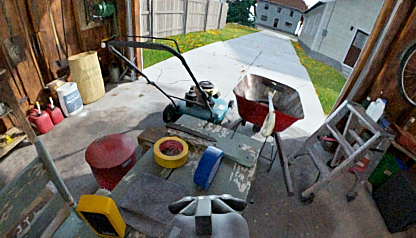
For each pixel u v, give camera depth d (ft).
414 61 2.691
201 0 20.459
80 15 5.325
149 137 2.203
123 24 6.767
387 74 3.524
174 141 1.931
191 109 5.669
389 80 3.588
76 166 4.590
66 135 5.441
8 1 2.913
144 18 13.903
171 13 16.790
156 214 1.448
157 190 1.601
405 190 3.238
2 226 0.898
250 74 5.256
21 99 5.007
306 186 4.704
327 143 6.111
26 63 4.706
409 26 2.232
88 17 5.693
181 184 1.693
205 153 1.458
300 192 4.544
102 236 1.303
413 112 3.414
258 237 3.658
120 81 8.473
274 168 5.074
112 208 1.037
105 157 3.127
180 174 1.770
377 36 2.922
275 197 4.385
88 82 6.165
